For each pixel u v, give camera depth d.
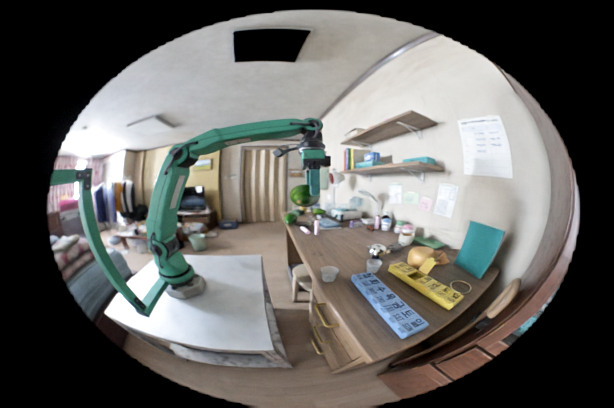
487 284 0.201
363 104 0.921
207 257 0.643
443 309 0.180
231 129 0.287
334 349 0.287
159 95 0.535
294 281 0.869
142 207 2.097
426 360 0.122
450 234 0.494
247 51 0.320
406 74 0.412
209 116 1.430
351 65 0.591
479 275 0.244
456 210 0.470
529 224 0.164
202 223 2.308
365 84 0.792
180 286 0.333
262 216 3.381
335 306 0.248
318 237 0.686
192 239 1.584
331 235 0.716
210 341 0.170
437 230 0.561
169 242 0.333
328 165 0.373
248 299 0.387
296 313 0.815
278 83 0.908
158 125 1.134
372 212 1.048
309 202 0.354
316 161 0.334
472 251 0.303
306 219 1.048
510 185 0.233
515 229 0.219
